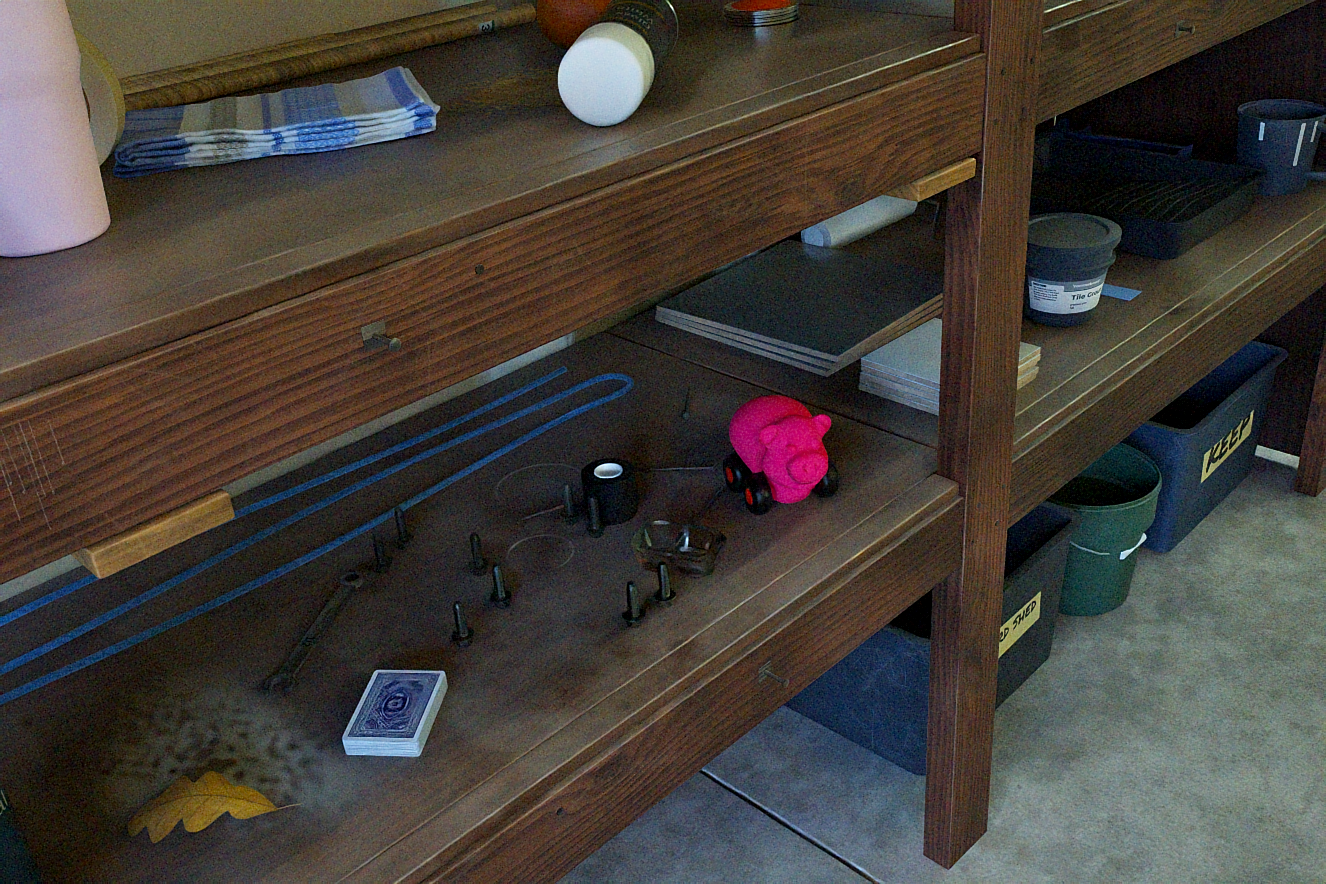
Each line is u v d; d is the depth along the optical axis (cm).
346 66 119.6
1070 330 165.9
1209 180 201.3
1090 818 167.8
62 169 75.3
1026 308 169.1
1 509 63.2
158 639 120.2
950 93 111.0
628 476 130.7
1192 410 243.3
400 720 105.0
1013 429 138.2
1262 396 227.4
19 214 75.0
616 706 107.1
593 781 103.9
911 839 166.7
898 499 132.6
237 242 76.5
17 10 70.5
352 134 93.3
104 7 118.8
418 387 79.3
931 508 132.0
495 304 81.7
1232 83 221.7
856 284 177.8
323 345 73.5
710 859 166.1
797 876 162.6
